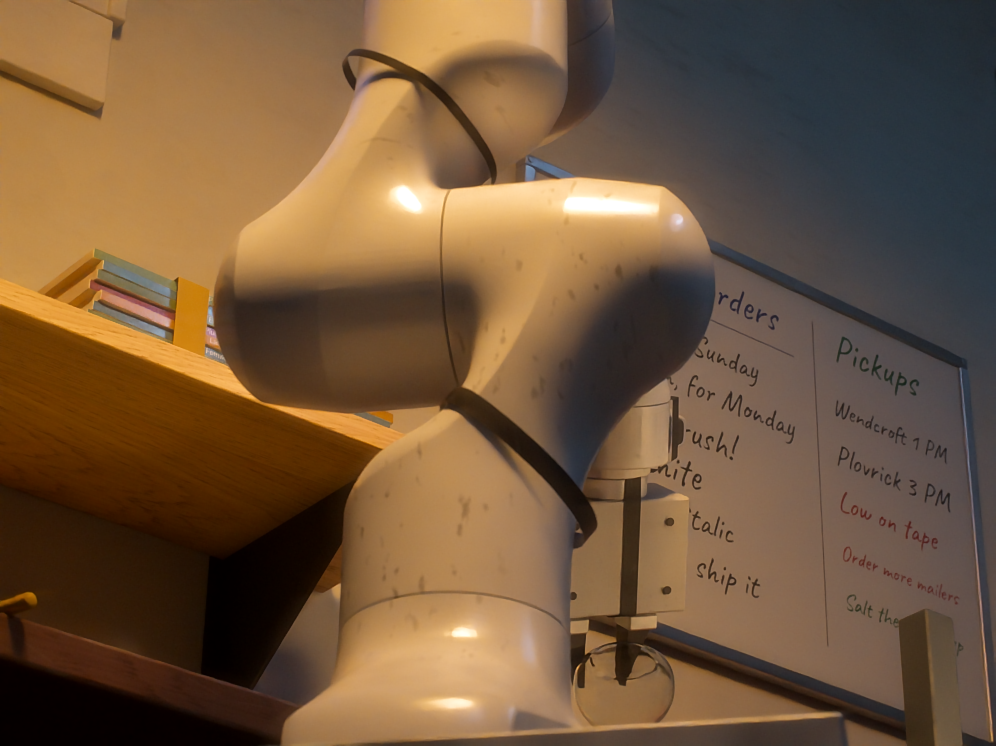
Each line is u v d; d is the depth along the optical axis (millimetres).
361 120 1368
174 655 2140
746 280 2778
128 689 1382
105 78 2318
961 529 2842
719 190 2831
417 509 1244
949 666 1953
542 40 1393
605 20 1699
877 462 2796
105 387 1959
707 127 2861
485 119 1386
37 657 1355
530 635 1219
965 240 3086
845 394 2807
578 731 990
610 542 1942
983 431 2960
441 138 1375
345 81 2532
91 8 2338
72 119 2297
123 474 2077
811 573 2657
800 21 3051
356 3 2586
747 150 2890
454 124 1378
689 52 2894
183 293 1987
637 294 1299
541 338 1283
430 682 1135
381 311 1315
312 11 2542
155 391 1964
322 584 2242
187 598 2171
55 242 2231
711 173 2834
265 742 1433
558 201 1320
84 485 2094
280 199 2416
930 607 2756
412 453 1260
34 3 2300
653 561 1958
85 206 2268
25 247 2209
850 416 2797
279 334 1329
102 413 1993
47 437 2027
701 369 2675
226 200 2374
